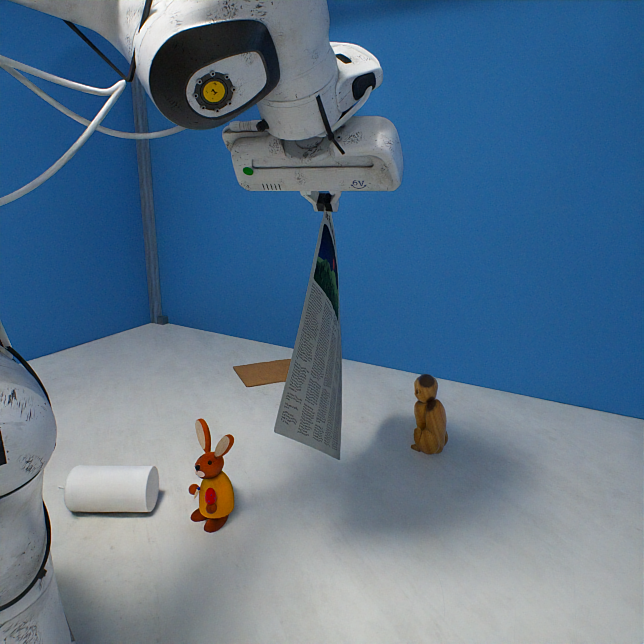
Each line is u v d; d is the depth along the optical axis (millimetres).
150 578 662
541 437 1043
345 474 903
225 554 707
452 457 963
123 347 1544
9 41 1245
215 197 1560
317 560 699
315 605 625
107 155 1542
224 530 755
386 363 1411
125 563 687
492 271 1209
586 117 1039
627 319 1094
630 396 1129
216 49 388
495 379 1271
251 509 804
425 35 1151
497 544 734
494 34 1083
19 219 1337
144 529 754
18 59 1271
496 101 1114
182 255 1688
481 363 1278
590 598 640
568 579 671
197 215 1613
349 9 1220
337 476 897
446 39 1132
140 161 1640
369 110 1258
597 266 1097
